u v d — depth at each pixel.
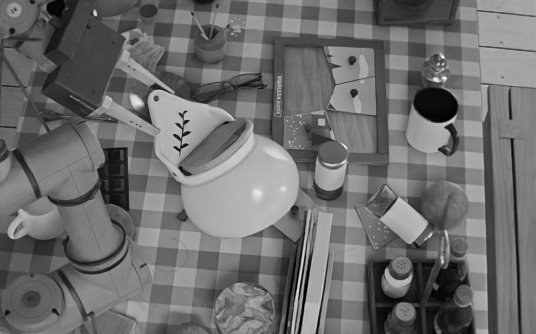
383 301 1.723
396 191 1.841
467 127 1.915
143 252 1.769
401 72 1.977
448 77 1.973
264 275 1.751
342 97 1.931
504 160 2.236
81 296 1.500
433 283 1.621
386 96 1.935
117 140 1.884
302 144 1.876
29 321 1.459
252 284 1.657
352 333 1.700
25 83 2.870
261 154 1.437
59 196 1.396
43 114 1.903
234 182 1.423
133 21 2.028
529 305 2.059
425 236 1.740
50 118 1.900
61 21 1.343
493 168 2.225
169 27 2.021
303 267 1.732
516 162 2.234
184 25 2.025
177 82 1.941
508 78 2.914
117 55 1.450
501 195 2.190
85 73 1.409
